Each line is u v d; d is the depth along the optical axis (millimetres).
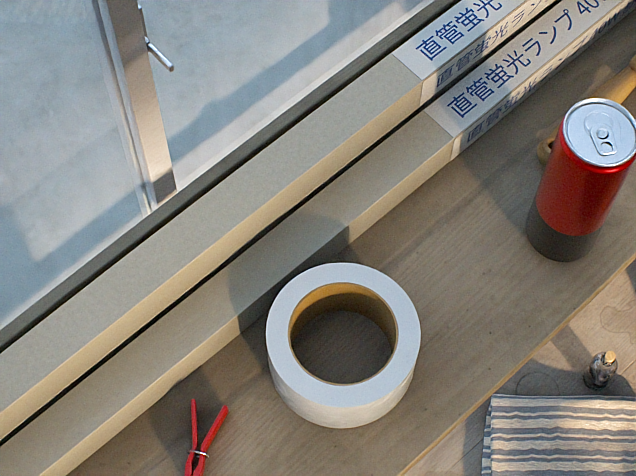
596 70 962
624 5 963
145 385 802
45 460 777
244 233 835
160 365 808
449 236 892
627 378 1667
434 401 833
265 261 844
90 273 825
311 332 858
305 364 846
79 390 800
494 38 914
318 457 815
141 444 819
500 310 864
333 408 783
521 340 853
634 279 1739
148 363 809
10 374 767
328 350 851
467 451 1621
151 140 1381
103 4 1135
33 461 777
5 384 764
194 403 819
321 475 809
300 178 837
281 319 808
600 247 887
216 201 826
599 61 967
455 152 915
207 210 822
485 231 894
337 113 858
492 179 915
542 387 1662
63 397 798
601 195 777
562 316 862
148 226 842
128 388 801
